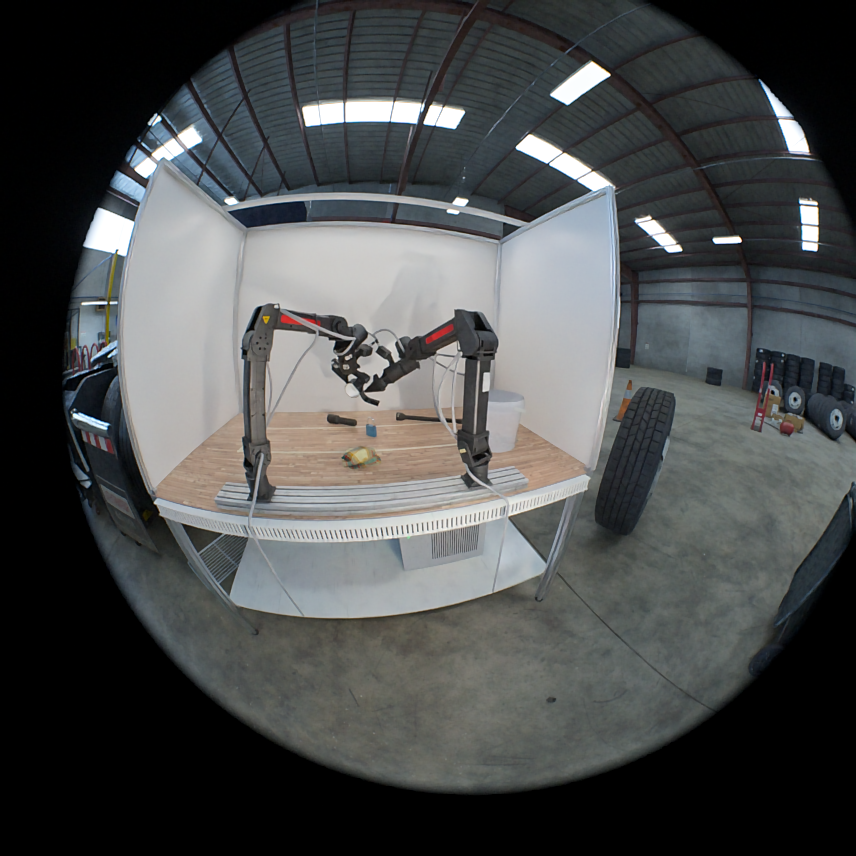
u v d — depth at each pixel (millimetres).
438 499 590
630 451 1126
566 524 828
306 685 278
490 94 4136
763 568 490
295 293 1028
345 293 1132
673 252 10961
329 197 764
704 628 414
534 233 1073
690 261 10999
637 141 4477
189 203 319
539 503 672
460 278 1344
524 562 992
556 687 428
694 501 1527
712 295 10362
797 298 4587
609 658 510
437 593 799
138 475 342
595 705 278
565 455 910
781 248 4211
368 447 879
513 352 1304
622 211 9122
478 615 861
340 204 8451
